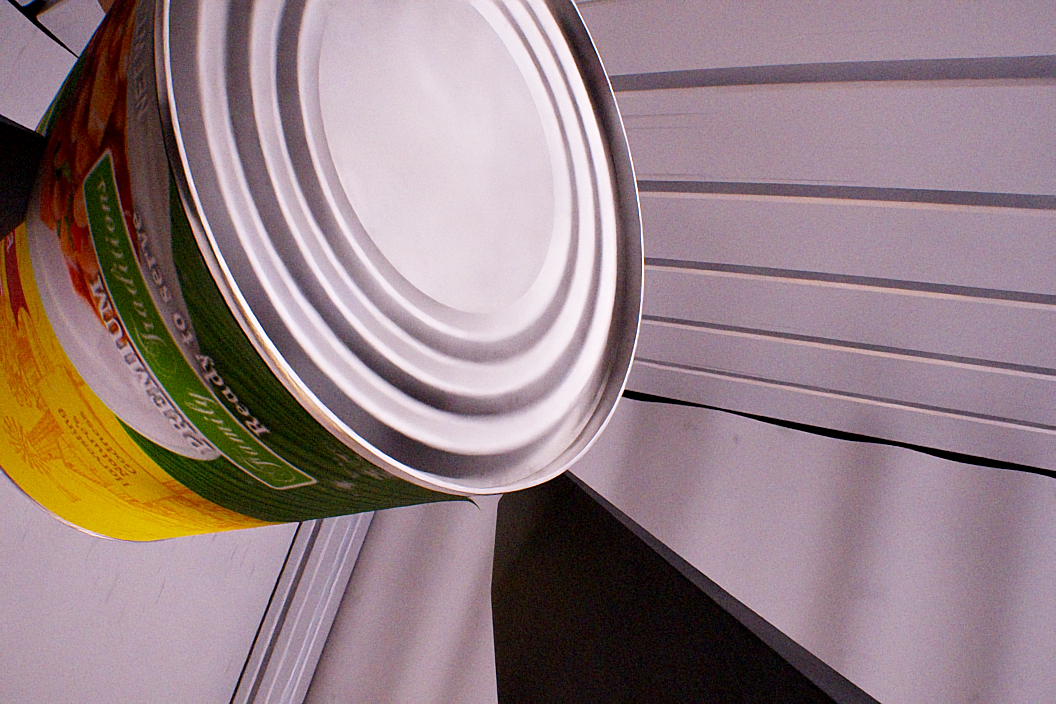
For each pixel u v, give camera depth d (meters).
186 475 0.088
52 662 0.471
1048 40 0.181
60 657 0.476
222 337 0.065
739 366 0.444
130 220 0.066
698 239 0.344
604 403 0.101
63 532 0.471
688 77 0.266
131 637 0.520
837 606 0.428
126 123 0.064
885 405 0.407
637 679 0.067
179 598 0.551
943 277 0.287
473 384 0.083
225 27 0.067
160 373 0.074
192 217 0.059
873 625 0.410
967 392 0.354
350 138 0.077
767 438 0.498
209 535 0.570
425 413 0.078
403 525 0.635
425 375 0.078
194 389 0.072
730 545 0.478
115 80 0.066
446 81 0.091
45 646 0.466
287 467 0.077
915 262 0.287
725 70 0.258
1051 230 0.237
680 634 0.065
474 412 0.083
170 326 0.068
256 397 0.068
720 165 0.291
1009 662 0.364
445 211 0.086
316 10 0.076
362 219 0.076
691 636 0.064
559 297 0.099
